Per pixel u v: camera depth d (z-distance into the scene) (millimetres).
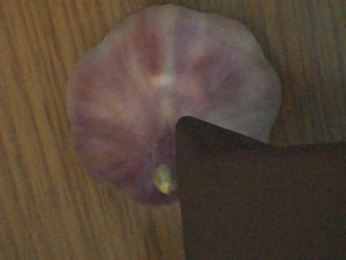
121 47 168
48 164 208
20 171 209
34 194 210
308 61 200
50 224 210
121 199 208
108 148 170
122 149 169
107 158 172
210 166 56
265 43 201
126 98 164
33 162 209
